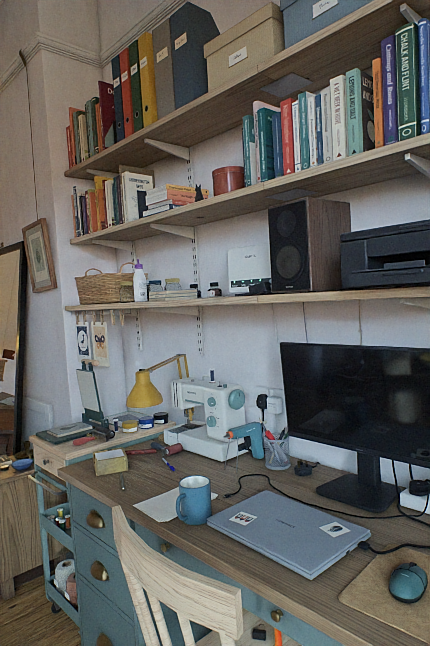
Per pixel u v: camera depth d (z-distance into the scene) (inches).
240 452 62.54
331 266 48.33
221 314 70.81
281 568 36.67
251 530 41.32
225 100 55.42
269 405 63.02
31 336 96.71
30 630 72.38
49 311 88.75
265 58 49.02
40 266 87.77
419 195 47.29
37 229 86.11
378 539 40.04
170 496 50.97
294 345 53.13
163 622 32.61
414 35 37.37
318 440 52.82
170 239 78.48
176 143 69.75
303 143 46.30
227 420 61.16
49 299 88.24
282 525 41.88
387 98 39.81
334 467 58.03
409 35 37.53
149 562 31.16
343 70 49.58
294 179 46.75
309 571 34.82
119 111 69.13
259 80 50.74
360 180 48.23
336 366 49.37
